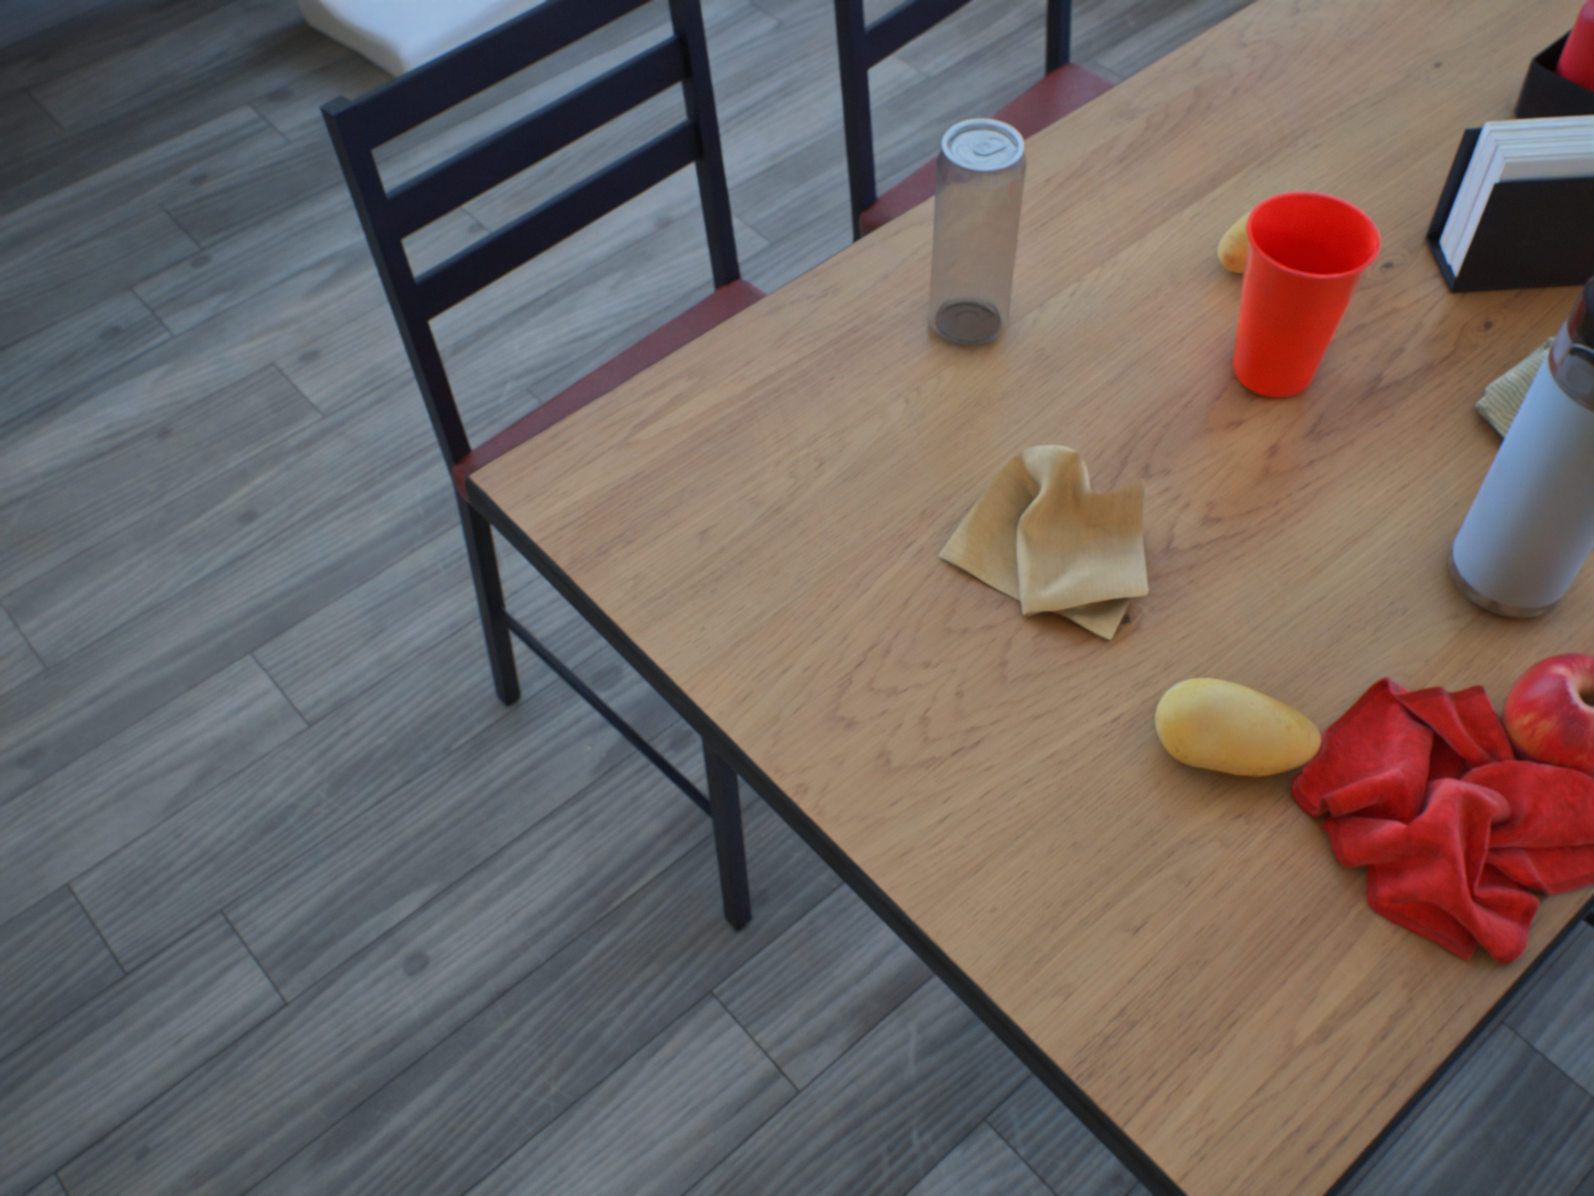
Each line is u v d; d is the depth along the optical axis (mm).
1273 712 979
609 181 1533
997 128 1146
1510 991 919
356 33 2756
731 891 1696
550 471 1173
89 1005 1715
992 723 1033
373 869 1813
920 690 1050
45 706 1955
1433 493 1151
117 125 2681
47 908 1787
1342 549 1120
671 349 1655
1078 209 1352
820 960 1738
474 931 1764
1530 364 1187
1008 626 1081
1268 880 962
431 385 1492
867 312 1276
